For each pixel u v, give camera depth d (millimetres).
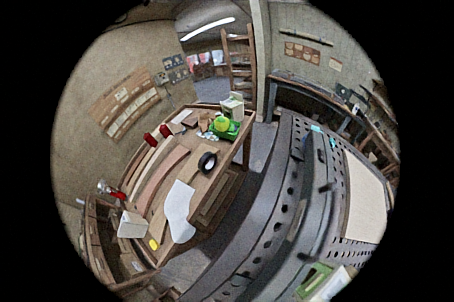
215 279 80
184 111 607
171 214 237
